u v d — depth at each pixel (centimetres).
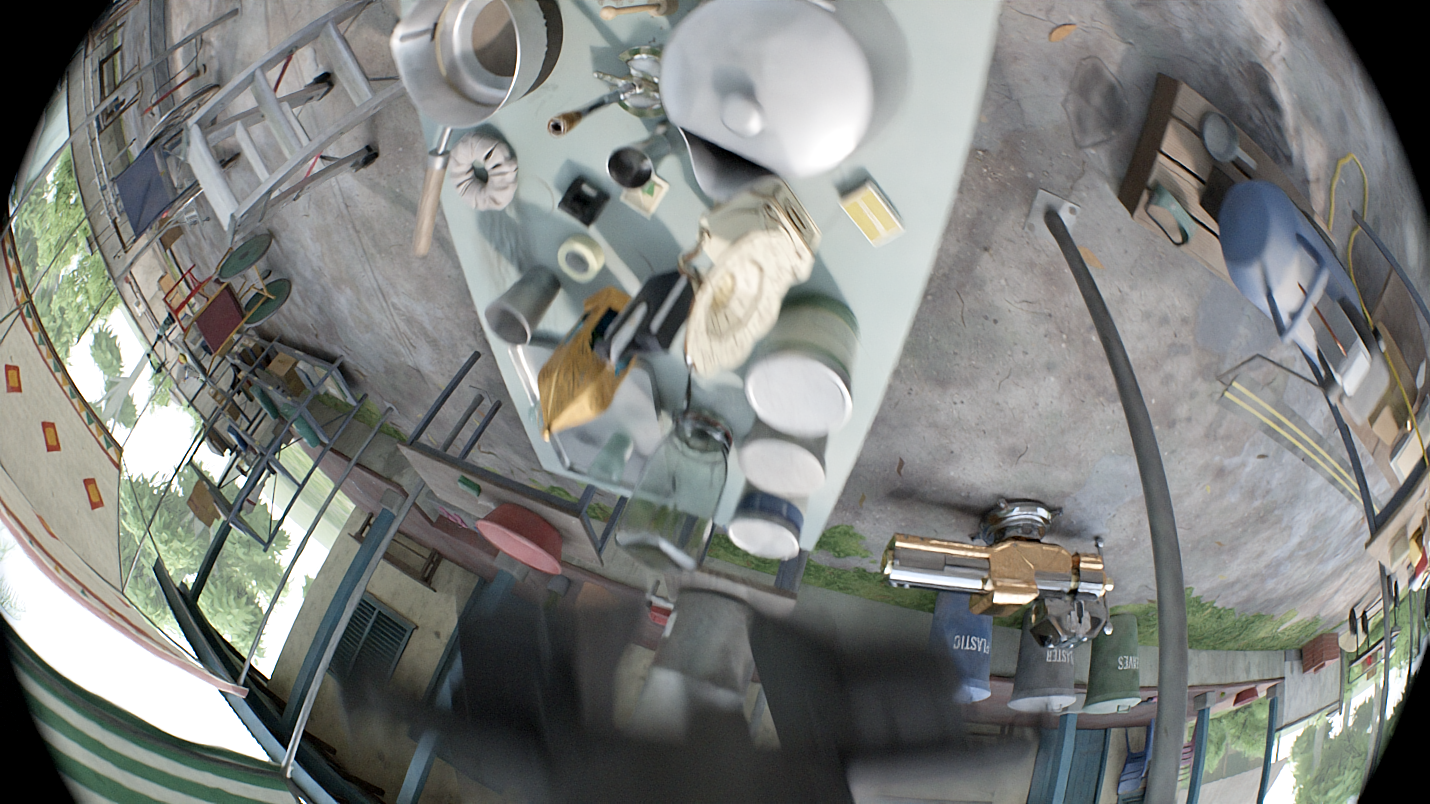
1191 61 39.1
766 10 18.1
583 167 46.0
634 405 76.2
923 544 172.8
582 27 32.8
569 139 43.5
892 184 38.1
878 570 259.2
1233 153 40.5
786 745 6.3
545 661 9.1
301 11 75.3
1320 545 96.7
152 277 295.0
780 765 5.7
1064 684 195.0
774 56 20.1
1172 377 104.5
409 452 178.4
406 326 220.2
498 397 243.0
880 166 37.1
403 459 348.7
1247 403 90.8
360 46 94.3
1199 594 178.4
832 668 9.4
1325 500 82.1
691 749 5.8
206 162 54.4
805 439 56.7
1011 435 151.7
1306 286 28.7
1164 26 37.3
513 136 44.3
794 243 41.2
